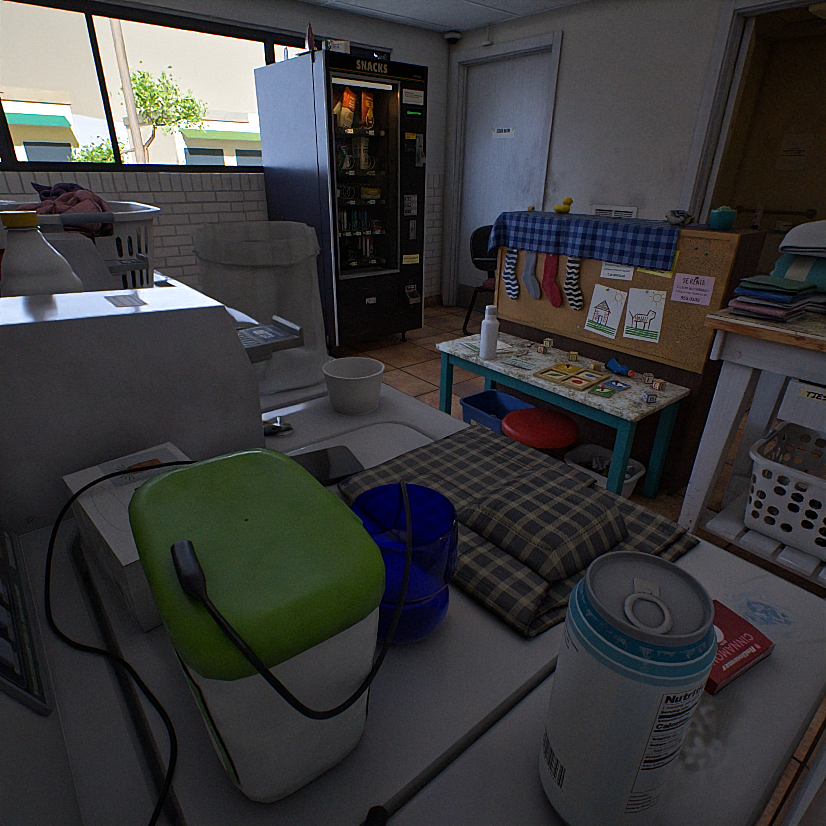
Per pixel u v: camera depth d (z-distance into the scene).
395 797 0.306
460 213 4.885
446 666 0.384
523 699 0.365
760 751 0.331
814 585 1.750
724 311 1.527
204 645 0.222
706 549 0.508
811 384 1.457
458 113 4.499
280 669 0.240
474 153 4.574
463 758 0.325
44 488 0.512
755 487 1.633
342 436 0.710
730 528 1.700
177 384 0.560
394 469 0.604
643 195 3.482
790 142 4.494
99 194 3.197
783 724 0.348
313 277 0.830
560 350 2.412
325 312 3.581
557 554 0.457
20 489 0.499
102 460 0.538
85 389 0.505
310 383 0.868
